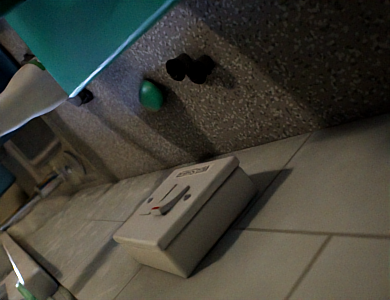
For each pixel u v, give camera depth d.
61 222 0.764
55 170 0.948
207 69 0.292
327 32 0.213
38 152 1.166
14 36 0.530
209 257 0.235
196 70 0.288
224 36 0.267
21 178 1.595
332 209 0.187
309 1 0.207
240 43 0.261
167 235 0.225
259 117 0.303
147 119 0.436
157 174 0.506
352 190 0.188
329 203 0.192
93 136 0.604
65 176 0.950
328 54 0.222
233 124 0.332
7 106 0.358
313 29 0.217
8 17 0.228
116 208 0.518
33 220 1.201
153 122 0.431
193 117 0.368
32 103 0.361
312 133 0.270
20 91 0.355
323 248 0.170
